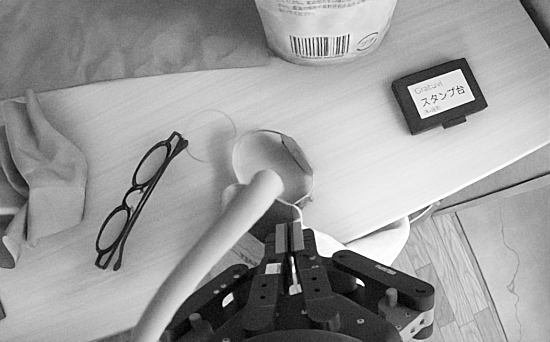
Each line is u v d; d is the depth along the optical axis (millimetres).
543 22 408
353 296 204
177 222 380
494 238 1134
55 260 387
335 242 324
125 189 391
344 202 366
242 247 290
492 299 1104
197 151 390
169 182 387
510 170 638
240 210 71
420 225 1169
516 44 373
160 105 403
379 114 377
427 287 169
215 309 192
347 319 162
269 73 396
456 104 356
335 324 154
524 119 359
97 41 422
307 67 392
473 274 1124
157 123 399
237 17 408
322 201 368
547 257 1101
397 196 361
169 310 77
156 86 407
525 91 364
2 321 382
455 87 359
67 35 430
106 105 410
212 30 408
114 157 398
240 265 214
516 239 1125
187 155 390
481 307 1102
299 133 382
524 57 370
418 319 164
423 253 1153
